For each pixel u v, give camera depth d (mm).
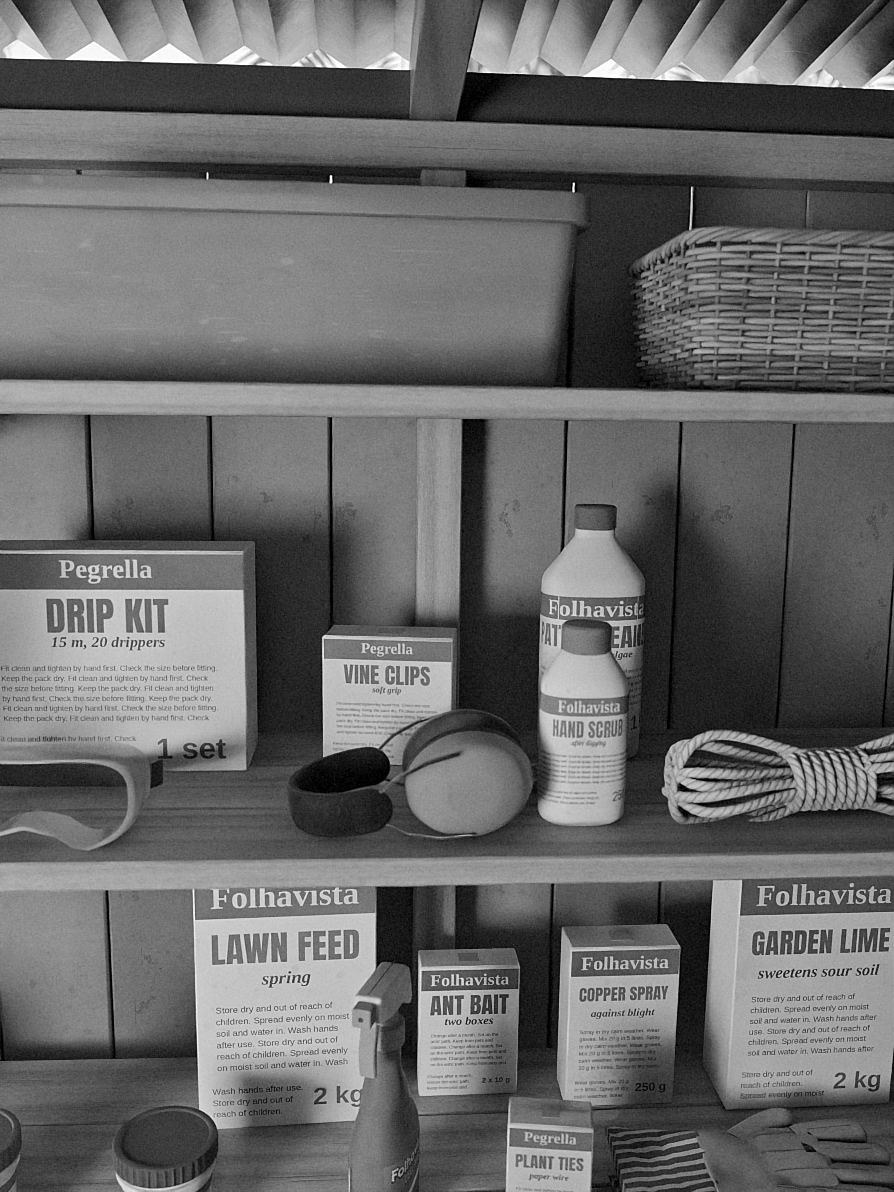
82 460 1102
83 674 959
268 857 791
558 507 1143
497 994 1083
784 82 1138
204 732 975
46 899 1171
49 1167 980
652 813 891
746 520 1159
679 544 1160
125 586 950
